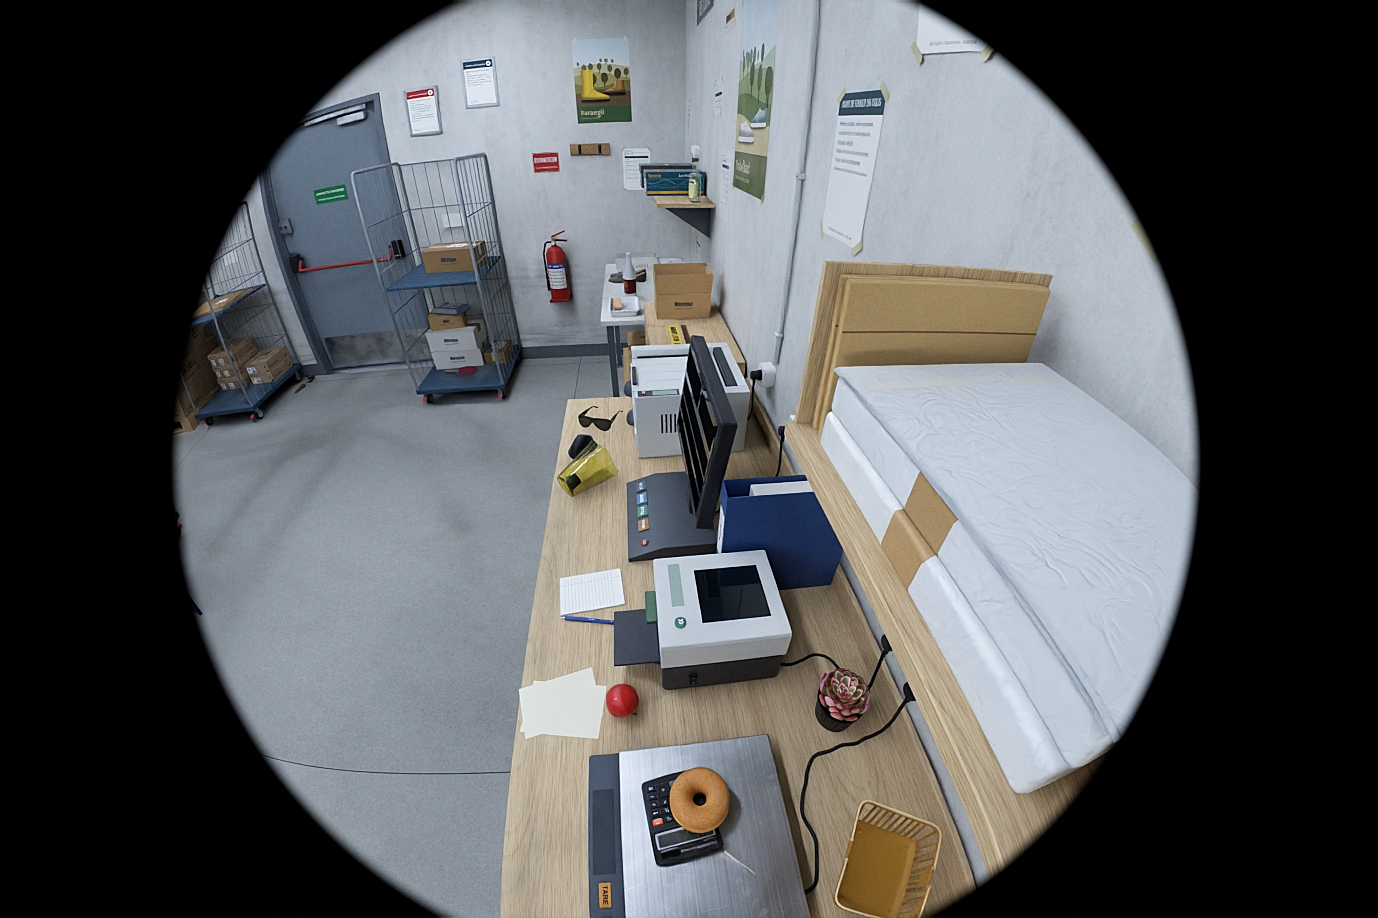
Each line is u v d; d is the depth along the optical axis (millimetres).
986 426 341
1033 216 465
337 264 3352
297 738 1480
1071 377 446
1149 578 218
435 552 2288
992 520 259
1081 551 237
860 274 418
